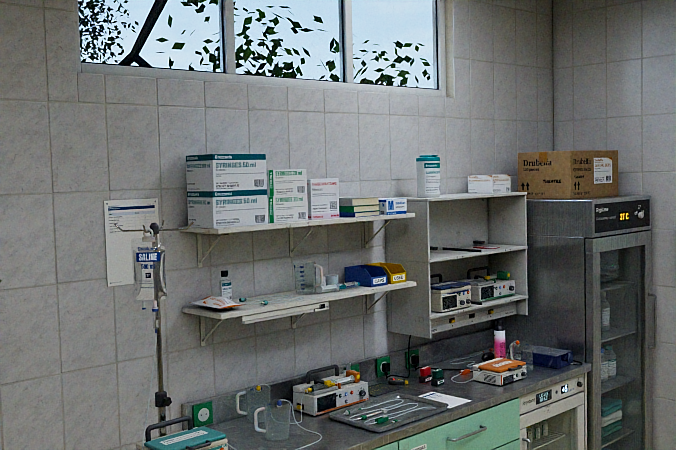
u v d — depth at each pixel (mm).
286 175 3114
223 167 2886
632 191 4393
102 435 2831
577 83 4591
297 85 3458
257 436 2956
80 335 2766
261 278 3289
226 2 3200
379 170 3739
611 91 4445
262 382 3307
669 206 4250
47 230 2677
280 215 3098
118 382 2868
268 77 3351
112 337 2847
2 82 2564
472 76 4189
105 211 2811
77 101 2736
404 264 3697
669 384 4310
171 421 2534
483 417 3340
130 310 2892
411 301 3680
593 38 4503
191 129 3044
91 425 2802
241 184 2943
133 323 2902
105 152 2810
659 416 4361
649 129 4303
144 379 2938
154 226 2514
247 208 2961
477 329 4276
